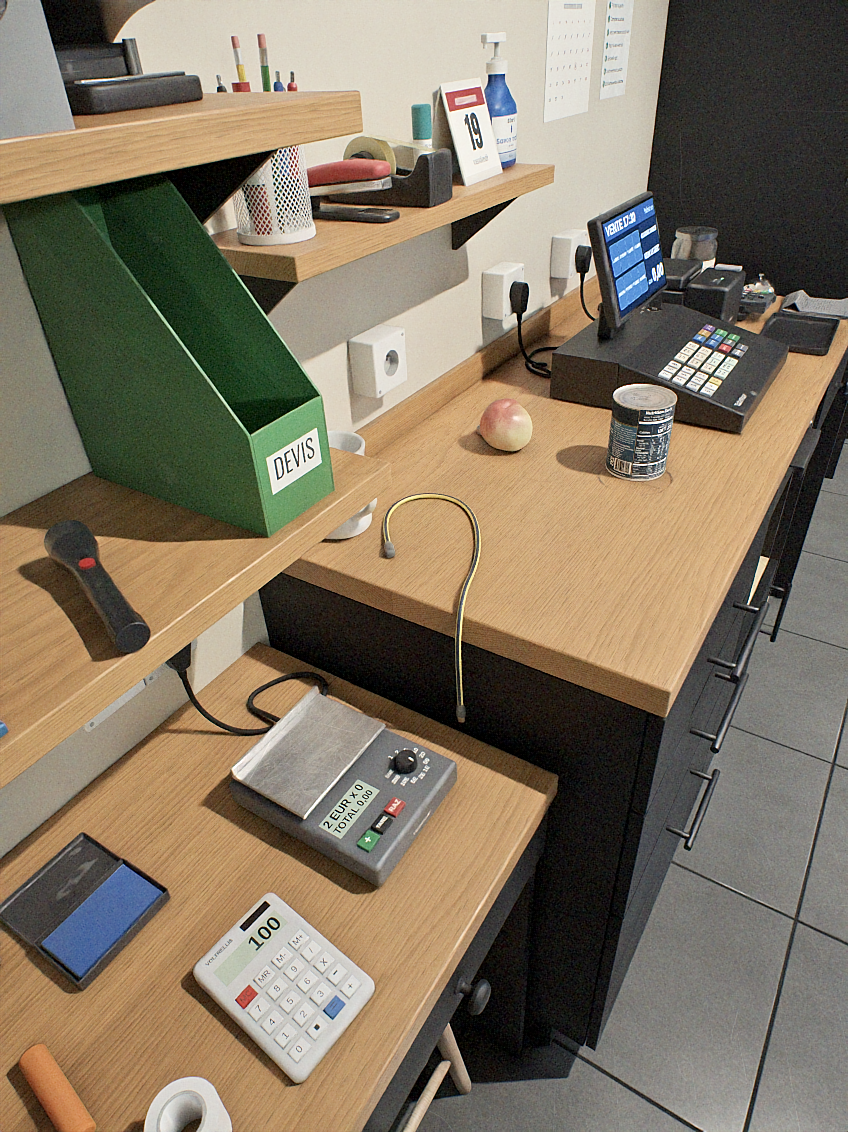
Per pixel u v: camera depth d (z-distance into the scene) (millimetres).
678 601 850
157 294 701
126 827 836
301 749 850
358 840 764
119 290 585
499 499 1053
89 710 515
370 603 928
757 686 2027
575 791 900
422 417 1273
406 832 772
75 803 866
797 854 1617
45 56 375
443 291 1246
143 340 601
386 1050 640
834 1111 1236
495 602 864
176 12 707
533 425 1244
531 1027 1335
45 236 600
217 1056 643
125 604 543
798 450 1262
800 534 2184
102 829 836
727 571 892
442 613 863
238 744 928
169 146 444
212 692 1005
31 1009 681
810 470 2073
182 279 672
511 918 1070
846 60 1589
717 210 1867
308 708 902
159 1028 663
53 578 614
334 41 885
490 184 992
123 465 718
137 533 665
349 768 840
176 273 673
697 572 893
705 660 933
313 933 710
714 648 988
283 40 822
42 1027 668
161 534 662
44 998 689
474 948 773
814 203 1750
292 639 1073
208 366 715
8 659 534
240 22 770
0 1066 644
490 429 1136
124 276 573
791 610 2279
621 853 931
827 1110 1238
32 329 677
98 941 716
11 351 667
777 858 1611
